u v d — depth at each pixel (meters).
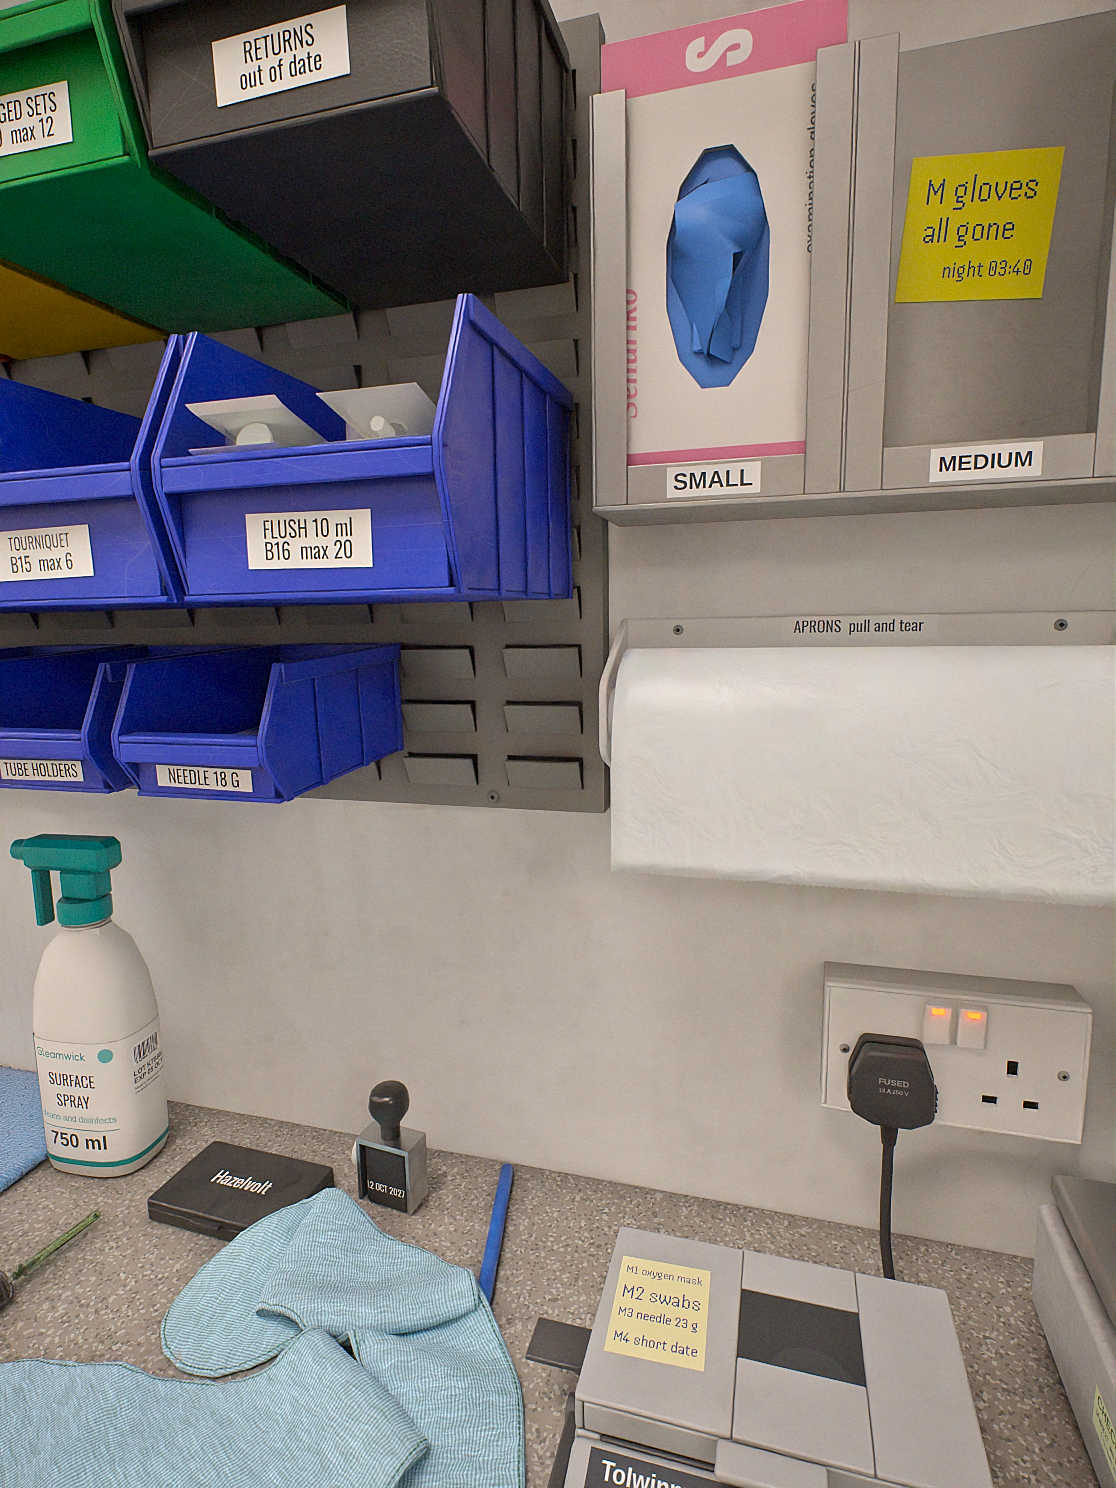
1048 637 0.463
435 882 0.605
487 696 0.550
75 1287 0.507
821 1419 0.339
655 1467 0.337
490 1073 0.616
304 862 0.636
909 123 0.448
